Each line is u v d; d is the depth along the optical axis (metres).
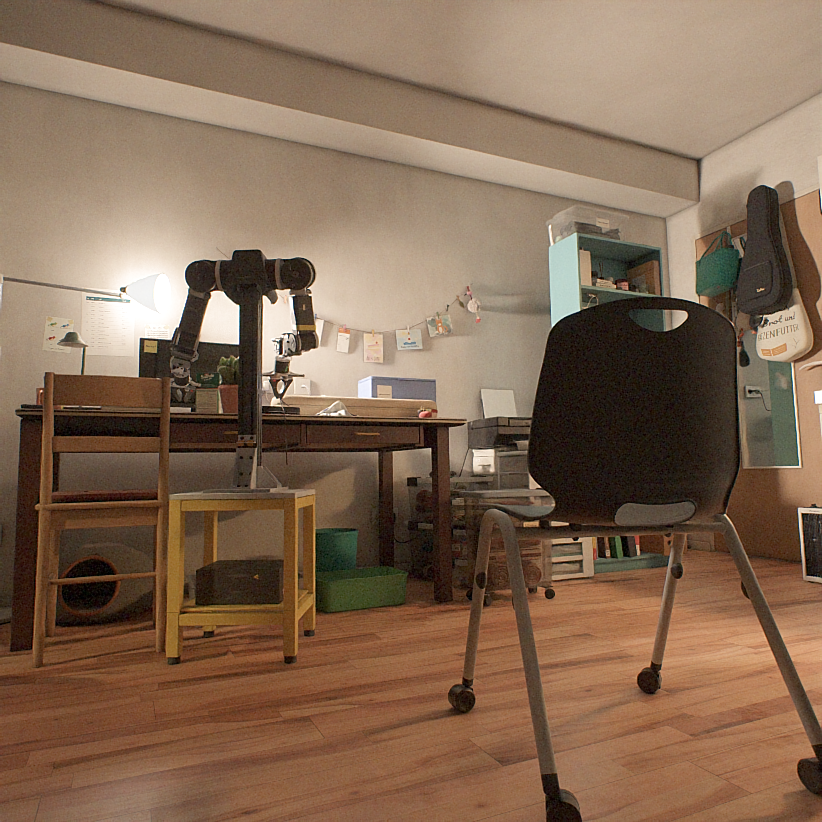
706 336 1.088
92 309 2.714
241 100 2.823
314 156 3.217
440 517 2.531
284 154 3.150
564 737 1.226
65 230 2.700
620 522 1.160
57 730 1.299
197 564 2.792
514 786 1.040
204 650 1.871
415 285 3.389
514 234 3.699
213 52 2.768
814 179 3.324
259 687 1.541
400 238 3.379
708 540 3.867
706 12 2.705
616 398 1.062
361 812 0.968
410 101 3.168
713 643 1.859
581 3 2.641
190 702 1.447
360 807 0.983
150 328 2.805
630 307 1.049
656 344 1.059
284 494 1.773
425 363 3.368
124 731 1.289
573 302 3.264
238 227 3.016
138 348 2.777
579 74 3.118
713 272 3.647
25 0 2.472
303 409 2.514
